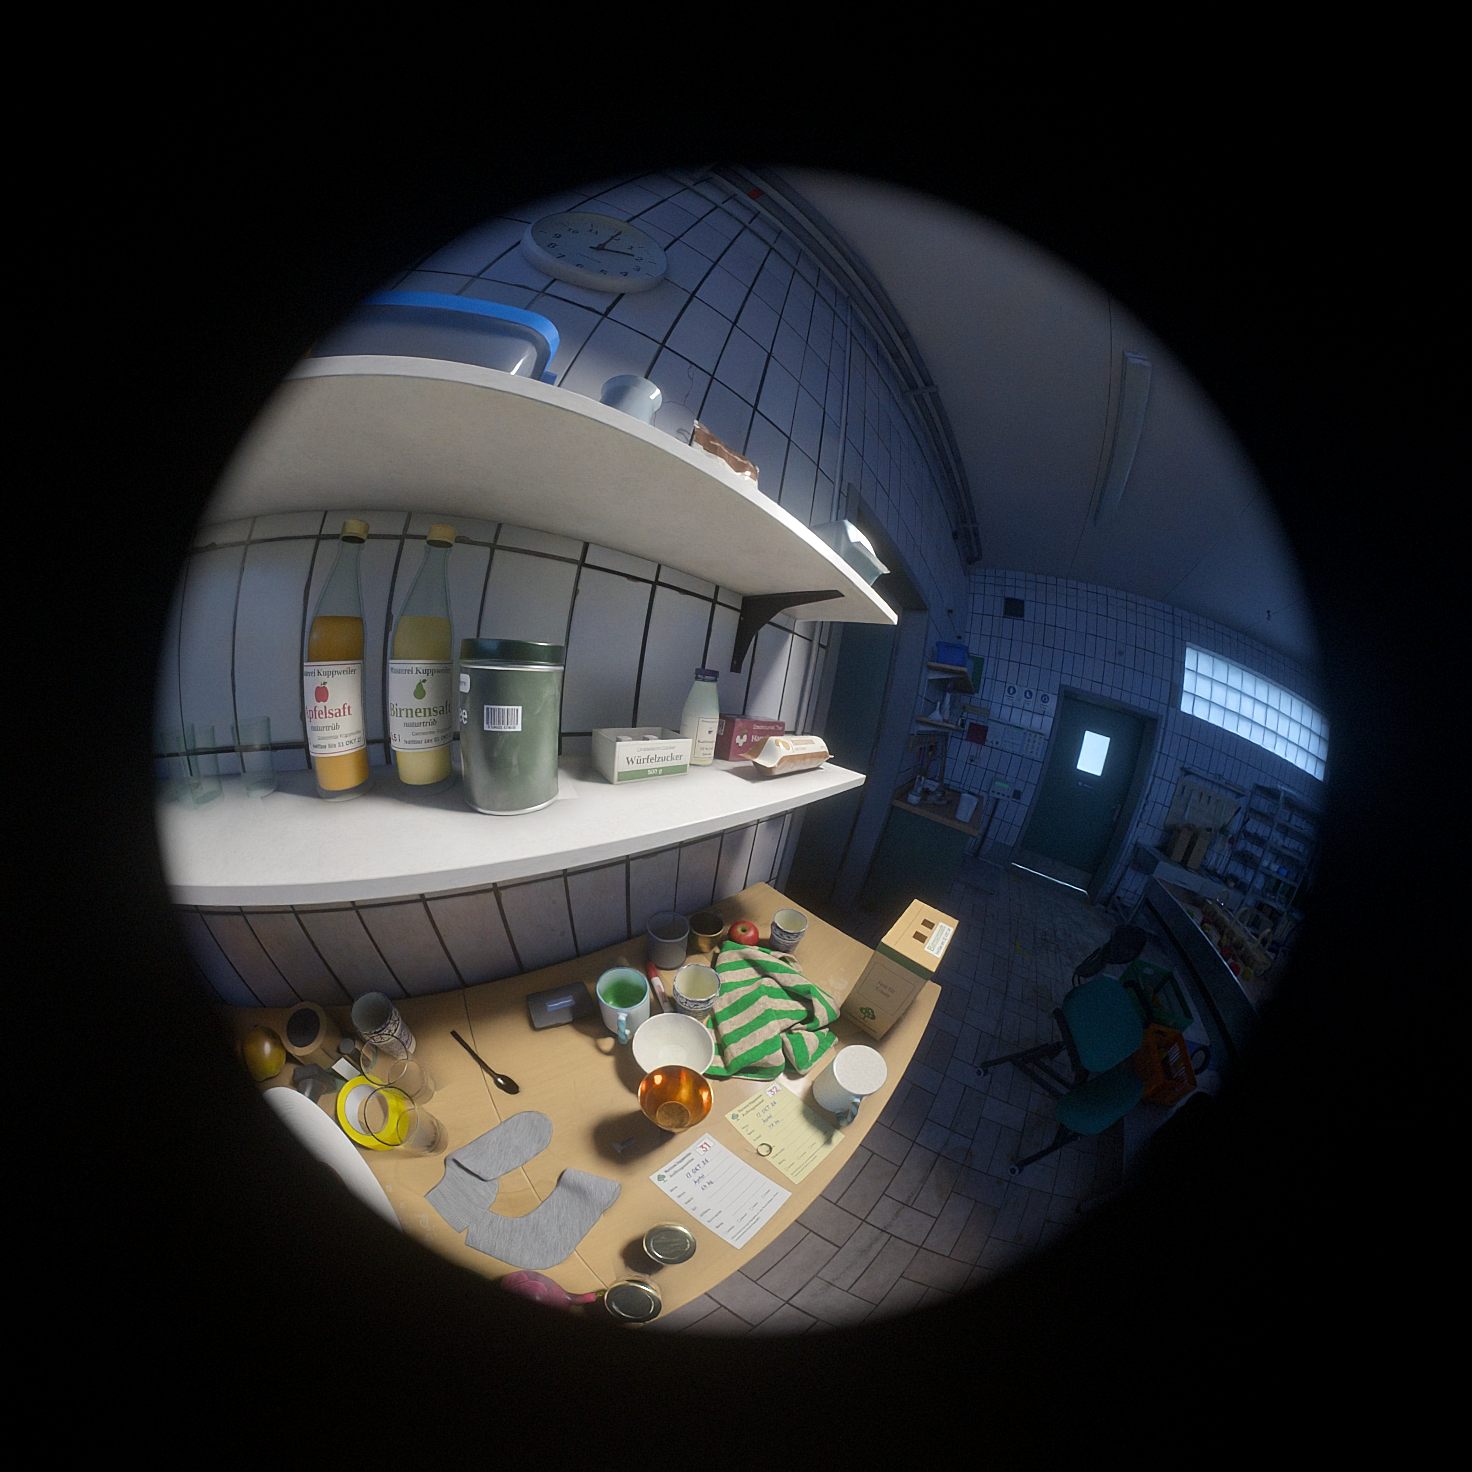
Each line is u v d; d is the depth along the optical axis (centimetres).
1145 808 138.7
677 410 32.8
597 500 23.0
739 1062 31.4
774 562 36.8
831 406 54.9
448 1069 16.5
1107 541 104.5
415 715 18.3
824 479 62.4
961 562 213.5
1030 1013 88.4
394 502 13.1
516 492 19.2
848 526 38.0
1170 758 118.4
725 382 34.8
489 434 10.3
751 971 50.7
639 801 31.3
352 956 17.0
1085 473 68.3
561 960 47.5
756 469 42.1
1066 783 230.0
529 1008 32.6
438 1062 16.5
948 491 157.9
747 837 79.4
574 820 24.6
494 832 19.4
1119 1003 34.5
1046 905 188.6
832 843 195.0
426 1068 14.4
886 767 172.7
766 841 86.6
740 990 45.0
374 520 13.2
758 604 55.4
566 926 47.3
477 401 6.9
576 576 35.1
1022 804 248.8
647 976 48.3
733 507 24.1
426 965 27.4
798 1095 28.1
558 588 33.9
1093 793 204.5
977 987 117.7
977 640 275.6
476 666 18.4
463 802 21.8
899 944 39.1
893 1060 33.0
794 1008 41.7
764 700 69.4
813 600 46.9
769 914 72.9
